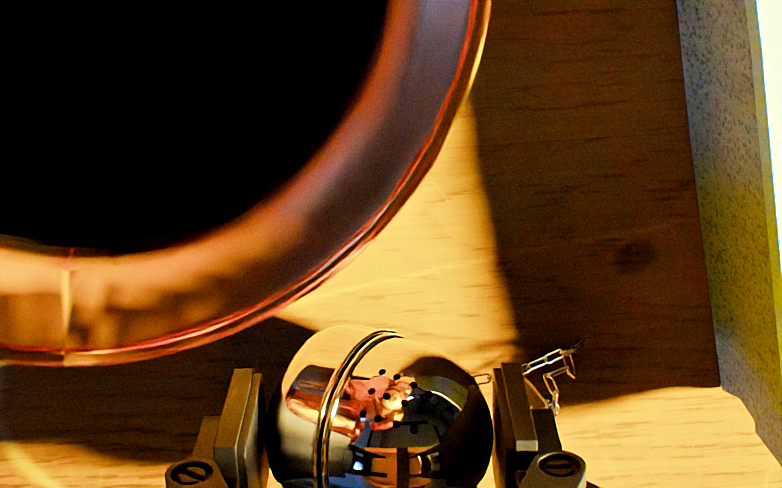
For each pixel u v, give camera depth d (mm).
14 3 255
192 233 175
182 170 242
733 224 293
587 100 302
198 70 257
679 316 332
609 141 307
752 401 317
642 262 324
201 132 248
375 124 165
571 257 320
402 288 317
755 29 249
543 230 316
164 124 250
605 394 340
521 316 326
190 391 321
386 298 318
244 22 259
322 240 168
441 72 160
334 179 168
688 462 354
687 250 324
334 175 168
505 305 323
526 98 300
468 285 319
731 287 318
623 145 308
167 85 256
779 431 300
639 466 352
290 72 248
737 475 359
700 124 301
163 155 246
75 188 237
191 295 170
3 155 236
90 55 258
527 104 300
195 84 255
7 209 226
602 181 312
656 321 332
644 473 353
